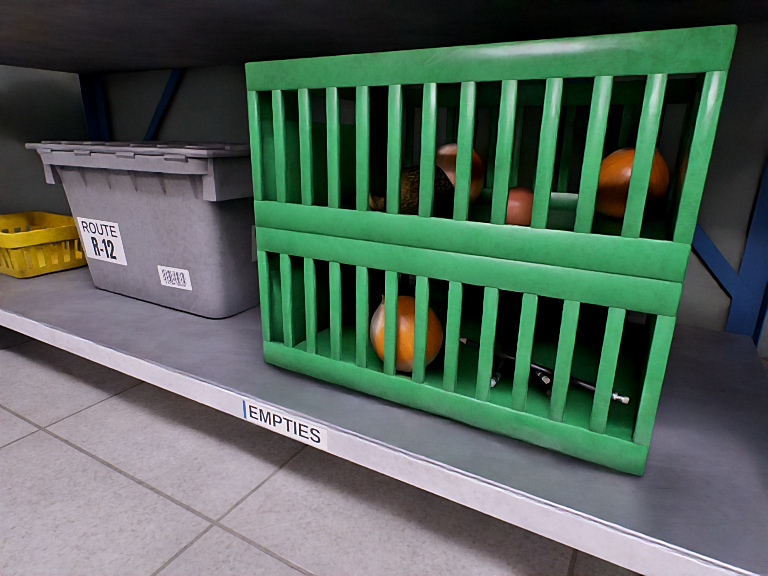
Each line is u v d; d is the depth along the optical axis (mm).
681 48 302
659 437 449
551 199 639
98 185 744
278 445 624
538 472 399
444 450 426
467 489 398
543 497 372
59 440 627
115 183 721
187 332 670
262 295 542
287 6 560
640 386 491
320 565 450
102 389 753
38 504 519
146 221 715
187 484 552
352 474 572
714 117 304
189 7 571
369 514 512
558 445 411
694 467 409
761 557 321
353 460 454
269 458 598
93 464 583
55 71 1234
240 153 631
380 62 403
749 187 663
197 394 550
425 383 467
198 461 591
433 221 415
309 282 503
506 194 380
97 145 716
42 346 901
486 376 429
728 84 647
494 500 387
